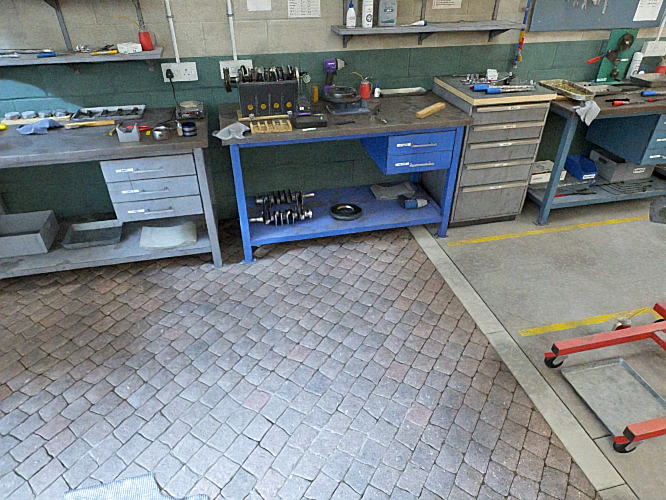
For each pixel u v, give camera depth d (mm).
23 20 2549
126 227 3086
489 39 3236
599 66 3475
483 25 2953
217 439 1958
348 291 2804
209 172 3227
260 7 2789
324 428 2006
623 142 3483
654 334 2278
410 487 1787
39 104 2802
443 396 2150
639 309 2671
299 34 2931
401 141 2808
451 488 1787
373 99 3143
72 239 2954
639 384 2209
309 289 2819
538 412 2082
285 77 2835
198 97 3000
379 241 3281
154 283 2867
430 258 3103
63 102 2827
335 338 2466
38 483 1796
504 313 2639
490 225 3475
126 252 2834
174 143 2434
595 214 3624
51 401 2119
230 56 2908
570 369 2261
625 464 1869
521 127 3047
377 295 2772
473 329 2529
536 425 2021
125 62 2786
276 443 1943
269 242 2998
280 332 2503
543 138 3840
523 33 3232
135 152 2413
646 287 2845
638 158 3373
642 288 2837
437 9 3048
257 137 2537
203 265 3027
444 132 2844
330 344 2429
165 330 2513
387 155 2844
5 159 2280
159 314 2622
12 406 2095
